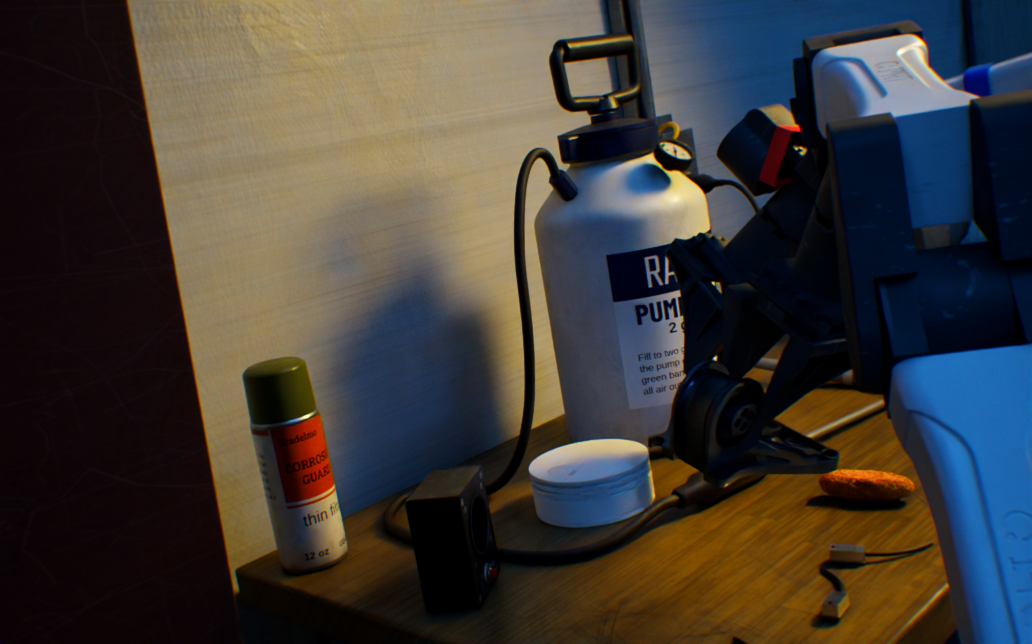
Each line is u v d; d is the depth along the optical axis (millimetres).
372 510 1177
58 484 470
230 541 1115
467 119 1336
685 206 1154
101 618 491
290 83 1157
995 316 470
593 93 1502
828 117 654
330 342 1200
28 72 442
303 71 1168
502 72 1378
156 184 487
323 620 978
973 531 426
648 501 1051
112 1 463
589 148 1166
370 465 1241
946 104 501
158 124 1054
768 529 953
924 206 516
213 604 533
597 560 951
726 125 1725
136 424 493
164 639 516
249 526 1131
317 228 1185
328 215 1195
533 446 1301
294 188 1164
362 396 1232
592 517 1024
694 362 1003
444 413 1319
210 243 1095
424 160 1289
